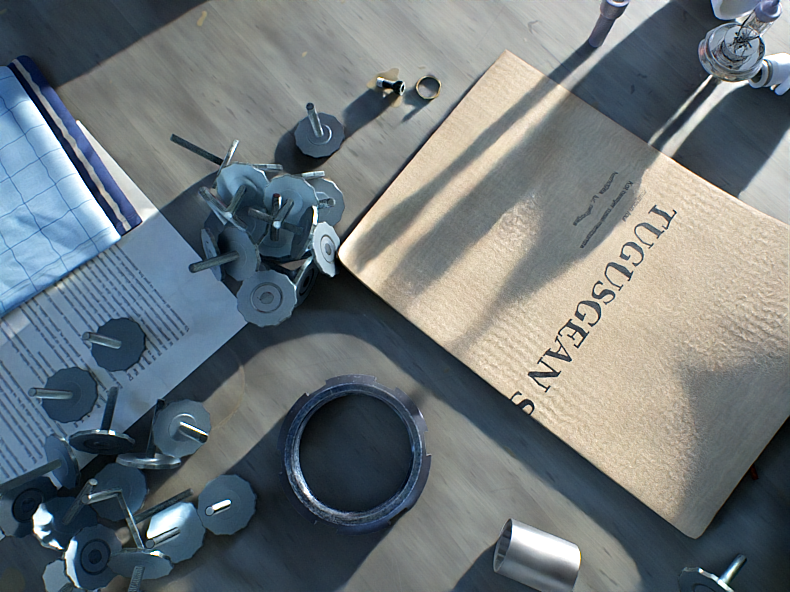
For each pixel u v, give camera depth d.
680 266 0.376
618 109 0.409
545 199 0.391
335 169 0.404
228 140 0.412
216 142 0.412
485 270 0.381
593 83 0.414
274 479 0.359
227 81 0.423
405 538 0.349
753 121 0.404
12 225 0.391
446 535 0.348
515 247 0.384
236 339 0.379
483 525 0.349
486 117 0.406
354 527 0.340
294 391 0.370
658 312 0.370
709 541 0.344
